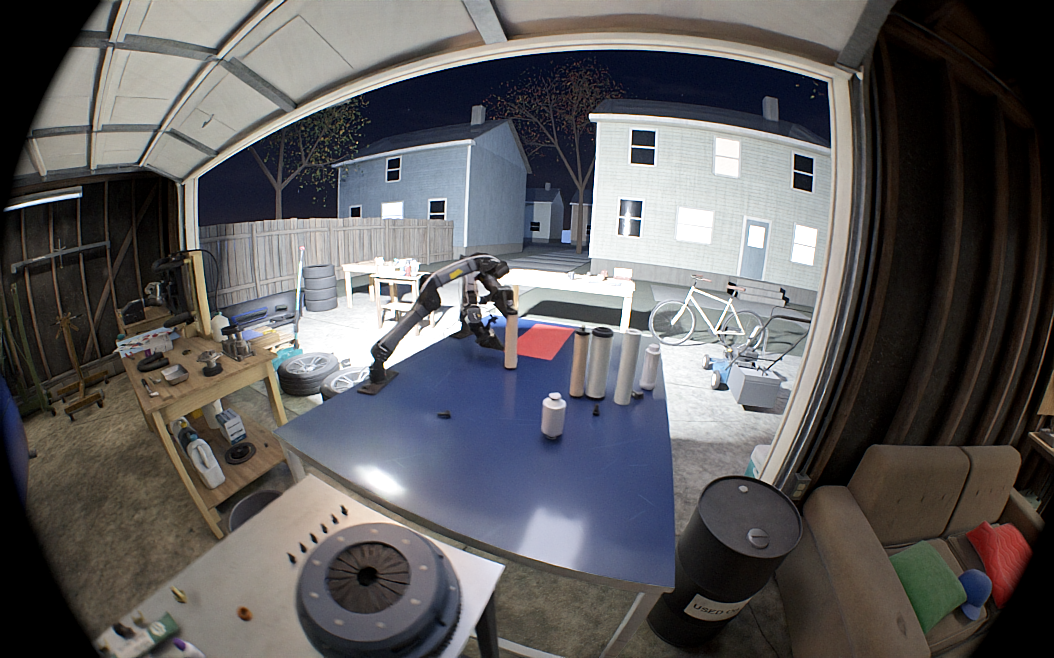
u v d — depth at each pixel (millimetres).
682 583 800
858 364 813
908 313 746
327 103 1273
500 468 730
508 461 757
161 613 162
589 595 1084
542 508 615
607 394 1121
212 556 317
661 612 872
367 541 403
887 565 471
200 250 1316
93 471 760
